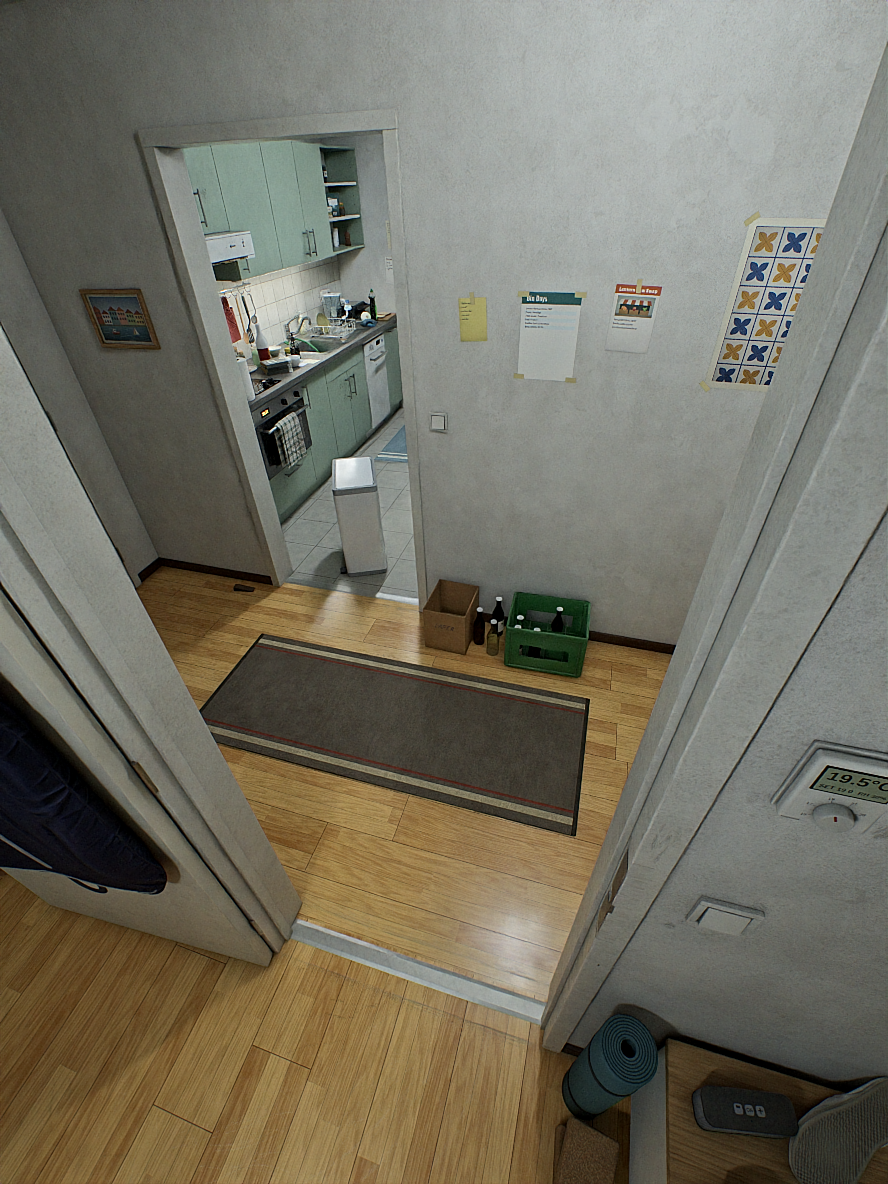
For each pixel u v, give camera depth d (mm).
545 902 1738
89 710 839
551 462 2174
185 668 2627
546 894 1758
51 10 1663
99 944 1666
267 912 1512
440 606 2828
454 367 2042
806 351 322
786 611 377
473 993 1543
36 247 2215
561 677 2517
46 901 1727
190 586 3163
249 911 1415
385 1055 1437
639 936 843
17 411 646
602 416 1999
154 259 2105
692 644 493
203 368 2362
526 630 2389
